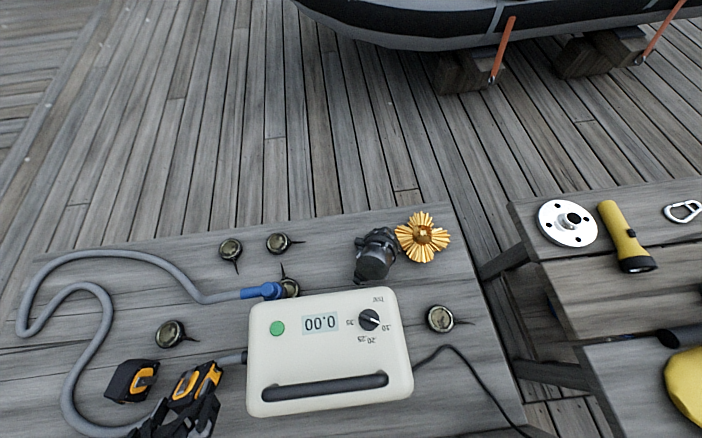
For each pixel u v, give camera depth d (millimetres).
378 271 528
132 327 585
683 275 527
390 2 1166
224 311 588
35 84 2070
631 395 446
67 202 1532
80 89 2005
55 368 556
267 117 1744
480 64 1420
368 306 433
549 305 937
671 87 1652
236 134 1691
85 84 2030
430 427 474
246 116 1762
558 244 565
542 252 565
